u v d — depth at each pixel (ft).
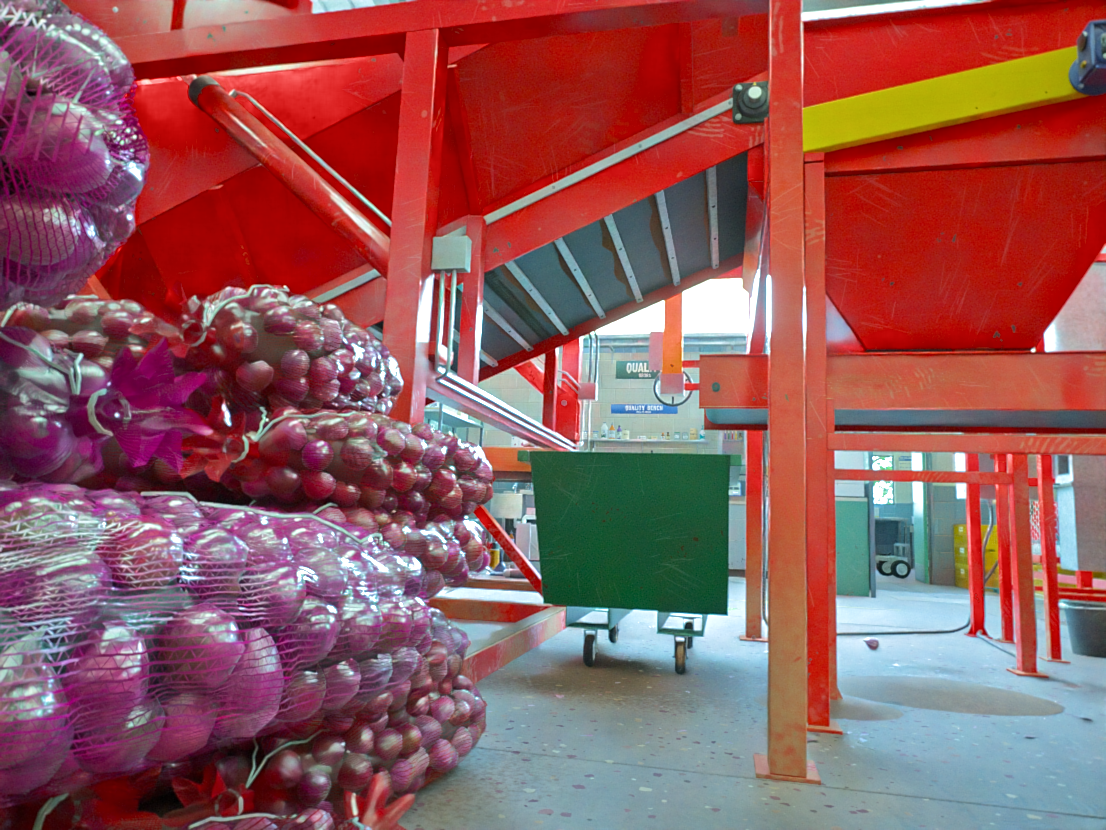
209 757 4.617
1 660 1.298
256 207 8.483
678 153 8.299
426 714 4.768
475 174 8.364
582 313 11.691
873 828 4.599
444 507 5.187
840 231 8.106
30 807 2.308
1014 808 5.062
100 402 2.410
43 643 1.406
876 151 7.848
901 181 7.788
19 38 1.487
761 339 11.688
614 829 4.421
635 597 9.121
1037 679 9.875
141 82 9.571
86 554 1.462
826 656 6.943
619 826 4.469
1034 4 7.715
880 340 8.480
